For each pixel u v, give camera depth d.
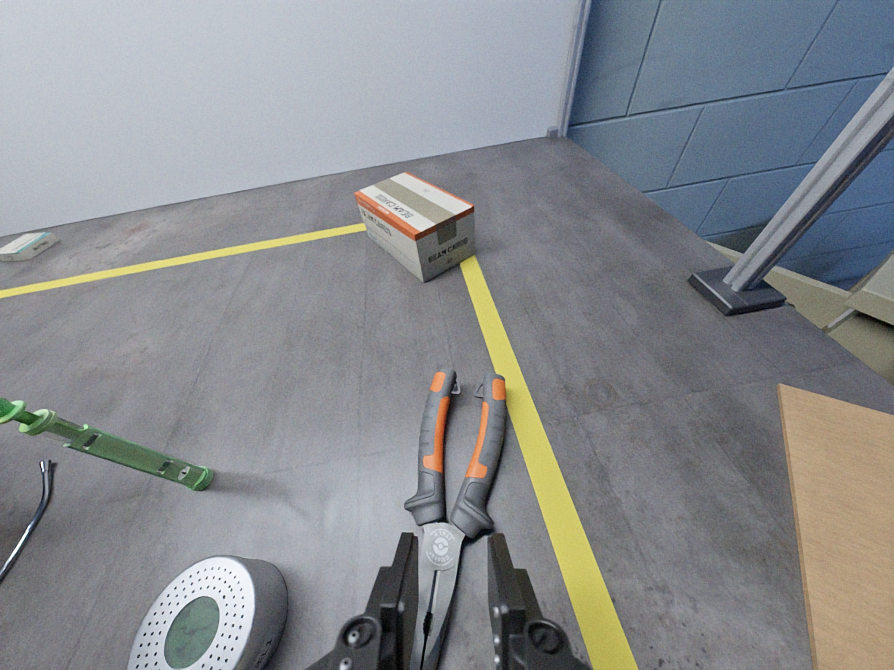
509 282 0.366
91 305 0.435
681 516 0.198
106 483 0.257
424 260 0.359
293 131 0.587
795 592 0.169
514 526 0.205
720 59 0.639
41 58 0.462
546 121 0.638
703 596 0.173
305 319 0.364
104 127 0.538
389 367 0.304
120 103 0.517
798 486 0.198
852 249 1.194
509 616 0.085
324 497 0.231
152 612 0.166
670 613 0.170
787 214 0.249
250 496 0.237
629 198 0.459
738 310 0.293
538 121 0.636
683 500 0.204
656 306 0.316
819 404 0.231
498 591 0.093
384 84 0.552
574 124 0.697
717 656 0.157
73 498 0.252
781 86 0.697
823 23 0.615
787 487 0.202
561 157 0.581
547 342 0.302
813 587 0.167
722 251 0.743
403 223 0.345
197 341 0.360
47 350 0.381
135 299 0.432
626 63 0.622
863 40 0.648
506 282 0.366
